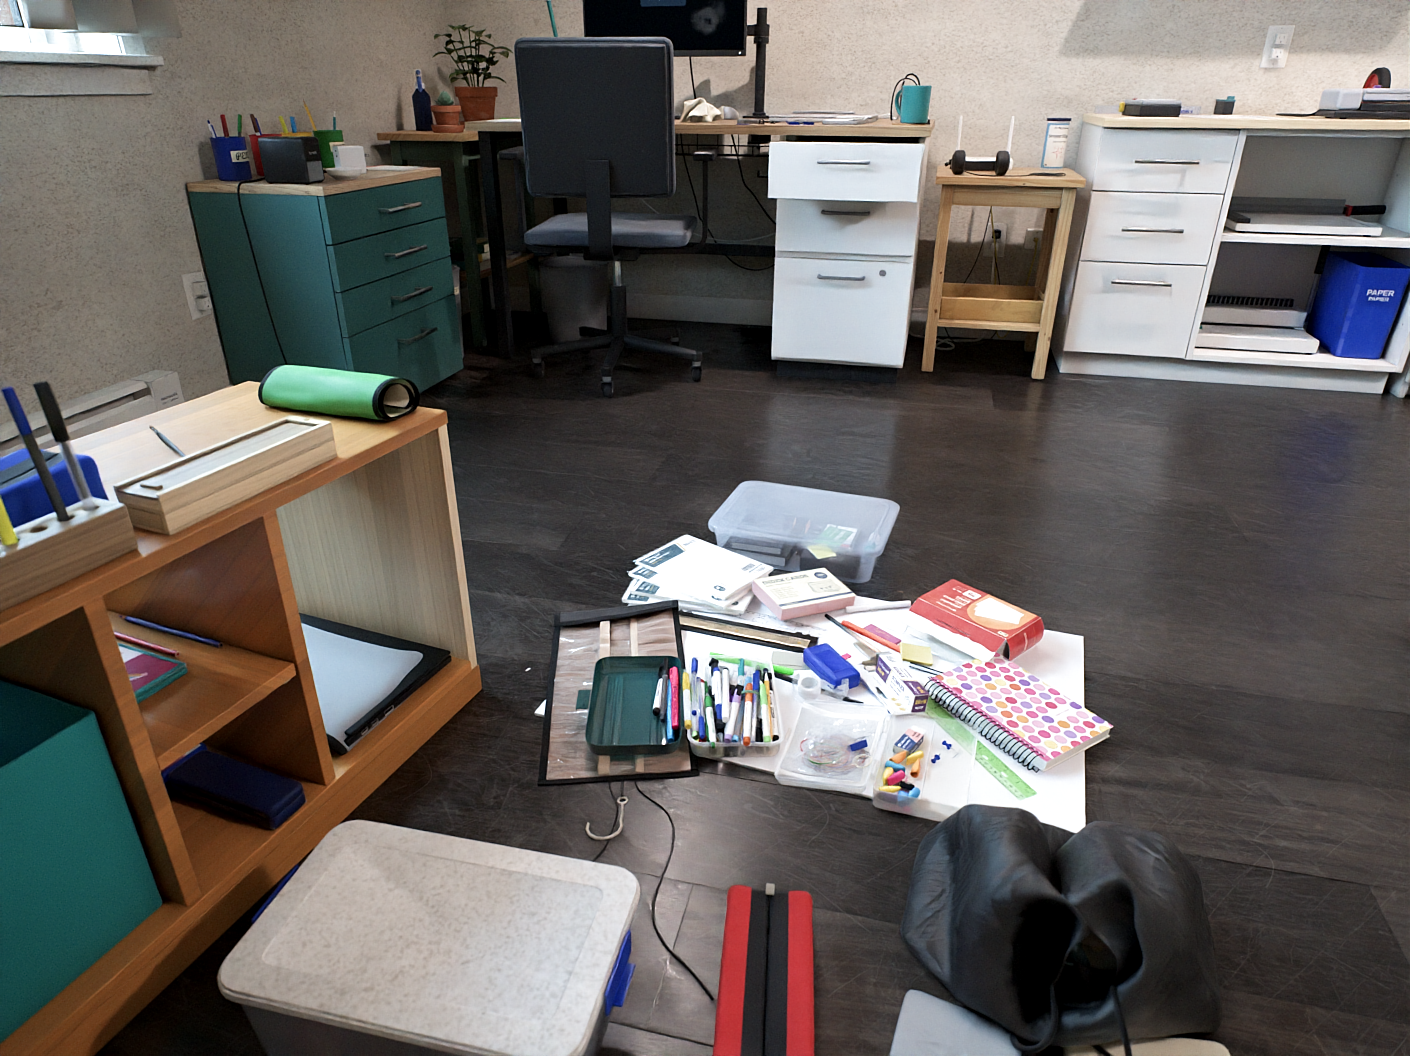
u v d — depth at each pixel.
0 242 1.845
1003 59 2.984
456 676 1.333
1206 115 2.743
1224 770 1.239
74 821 0.844
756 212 3.381
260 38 2.474
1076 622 1.581
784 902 0.971
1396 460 2.272
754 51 3.152
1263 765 1.249
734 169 3.335
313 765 1.109
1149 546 1.843
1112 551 1.823
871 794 1.188
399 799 1.186
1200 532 1.901
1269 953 0.978
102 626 0.809
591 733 1.281
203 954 0.974
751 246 3.301
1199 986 0.870
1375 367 2.696
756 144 3.280
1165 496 2.069
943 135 3.122
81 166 2.001
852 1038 0.889
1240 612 1.612
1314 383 2.799
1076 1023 0.856
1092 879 0.894
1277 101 2.855
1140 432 2.452
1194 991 0.868
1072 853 0.990
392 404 1.199
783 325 2.808
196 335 2.368
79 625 0.805
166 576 1.066
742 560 1.706
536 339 3.345
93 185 2.034
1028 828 0.981
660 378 2.901
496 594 1.665
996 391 2.781
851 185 2.439
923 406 2.650
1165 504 2.029
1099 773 1.233
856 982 0.945
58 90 1.918
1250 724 1.329
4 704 0.903
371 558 1.353
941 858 1.046
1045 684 1.371
